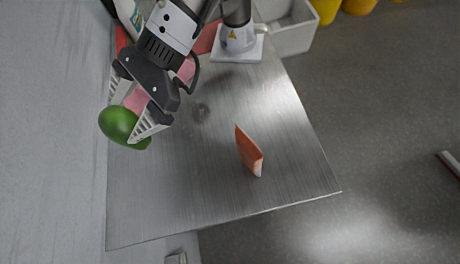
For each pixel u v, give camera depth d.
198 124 0.580
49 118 0.418
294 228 1.234
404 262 1.101
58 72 0.474
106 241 0.482
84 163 0.483
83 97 0.539
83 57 0.584
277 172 0.496
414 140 1.355
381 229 1.176
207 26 0.743
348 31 1.810
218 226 1.294
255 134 0.545
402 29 1.742
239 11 0.538
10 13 0.391
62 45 0.510
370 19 1.834
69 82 0.502
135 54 0.279
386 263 1.109
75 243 0.404
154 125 0.263
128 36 0.738
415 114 1.426
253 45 0.647
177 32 0.238
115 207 0.513
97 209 0.487
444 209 1.176
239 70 0.641
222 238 1.263
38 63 0.425
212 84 0.632
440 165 1.273
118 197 0.522
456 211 1.165
